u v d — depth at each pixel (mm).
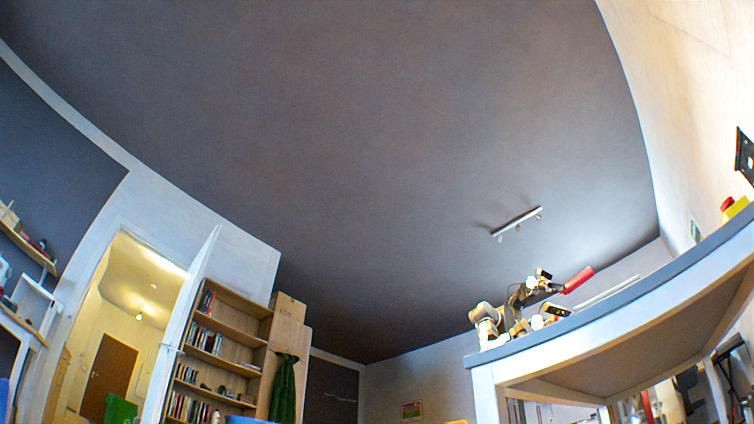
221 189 2847
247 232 3284
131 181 2396
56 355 1207
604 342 406
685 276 349
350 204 2994
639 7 1147
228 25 1796
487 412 480
